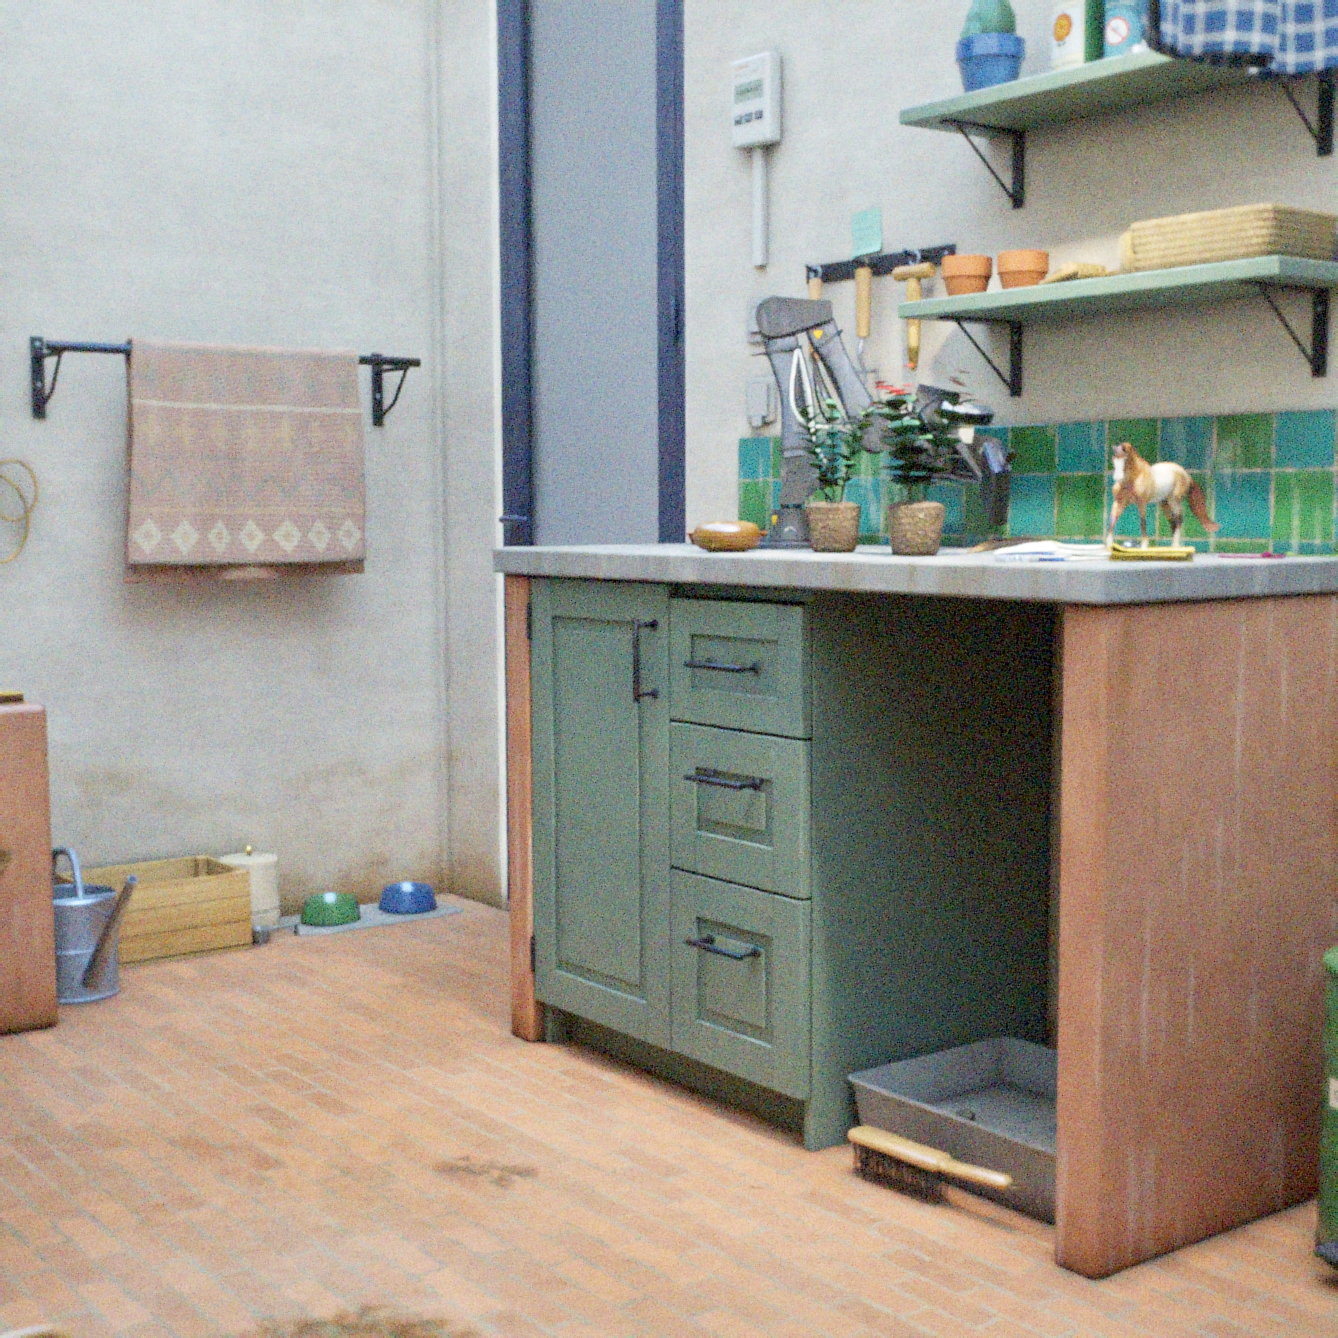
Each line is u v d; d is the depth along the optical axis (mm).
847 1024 2785
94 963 3556
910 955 2854
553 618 3206
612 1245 2420
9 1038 3372
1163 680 2296
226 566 4071
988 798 2934
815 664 2698
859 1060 2805
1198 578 2307
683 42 3691
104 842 4086
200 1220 2511
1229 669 2373
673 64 3721
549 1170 2693
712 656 2859
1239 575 2356
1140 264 2601
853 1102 2804
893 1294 2266
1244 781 2408
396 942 4095
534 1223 2495
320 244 4295
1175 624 2302
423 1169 2699
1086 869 2272
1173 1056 2359
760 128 3451
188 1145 2805
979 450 2975
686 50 3669
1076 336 2926
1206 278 2488
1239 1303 2236
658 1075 3136
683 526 3781
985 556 2627
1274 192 2627
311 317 4294
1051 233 2955
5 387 3892
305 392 4114
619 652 3048
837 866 2751
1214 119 2699
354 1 4304
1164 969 2336
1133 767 2273
